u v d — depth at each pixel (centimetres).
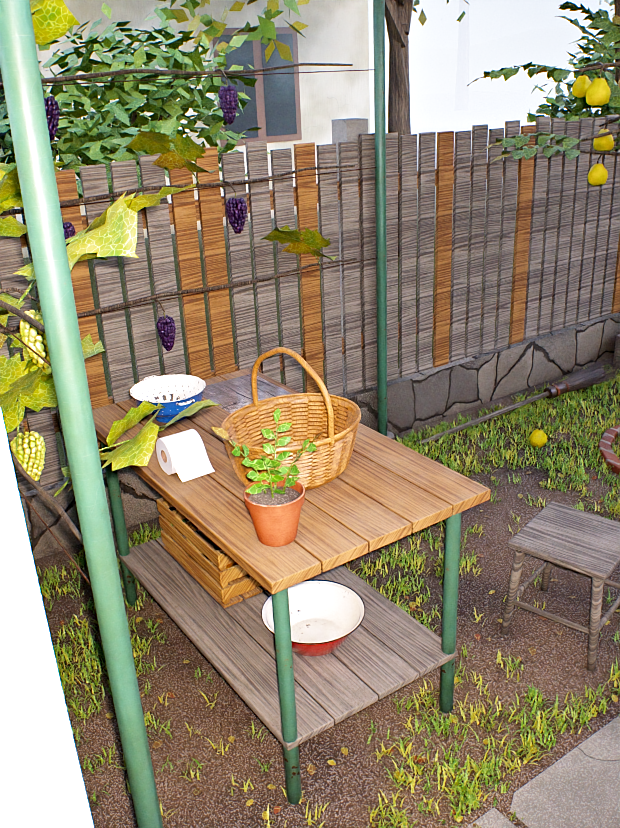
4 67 95.5
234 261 328.2
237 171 316.4
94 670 252.3
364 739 225.2
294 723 195.2
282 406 226.2
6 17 92.9
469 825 197.0
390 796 206.7
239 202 299.2
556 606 276.9
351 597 236.7
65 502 317.6
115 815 204.2
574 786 206.3
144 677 252.3
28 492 310.9
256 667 222.6
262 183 324.4
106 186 288.2
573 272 456.9
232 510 198.1
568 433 405.7
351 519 191.9
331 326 367.7
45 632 89.6
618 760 213.4
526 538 252.0
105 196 280.0
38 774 95.0
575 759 214.5
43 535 316.4
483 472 367.4
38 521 313.3
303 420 228.4
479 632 266.1
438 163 375.0
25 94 96.5
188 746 225.2
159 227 304.9
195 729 231.2
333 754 220.6
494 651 257.0
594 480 359.1
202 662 258.0
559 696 237.1
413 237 379.5
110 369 311.4
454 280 403.9
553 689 239.9
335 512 195.2
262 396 267.0
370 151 350.0
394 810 202.6
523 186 411.8
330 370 375.5
